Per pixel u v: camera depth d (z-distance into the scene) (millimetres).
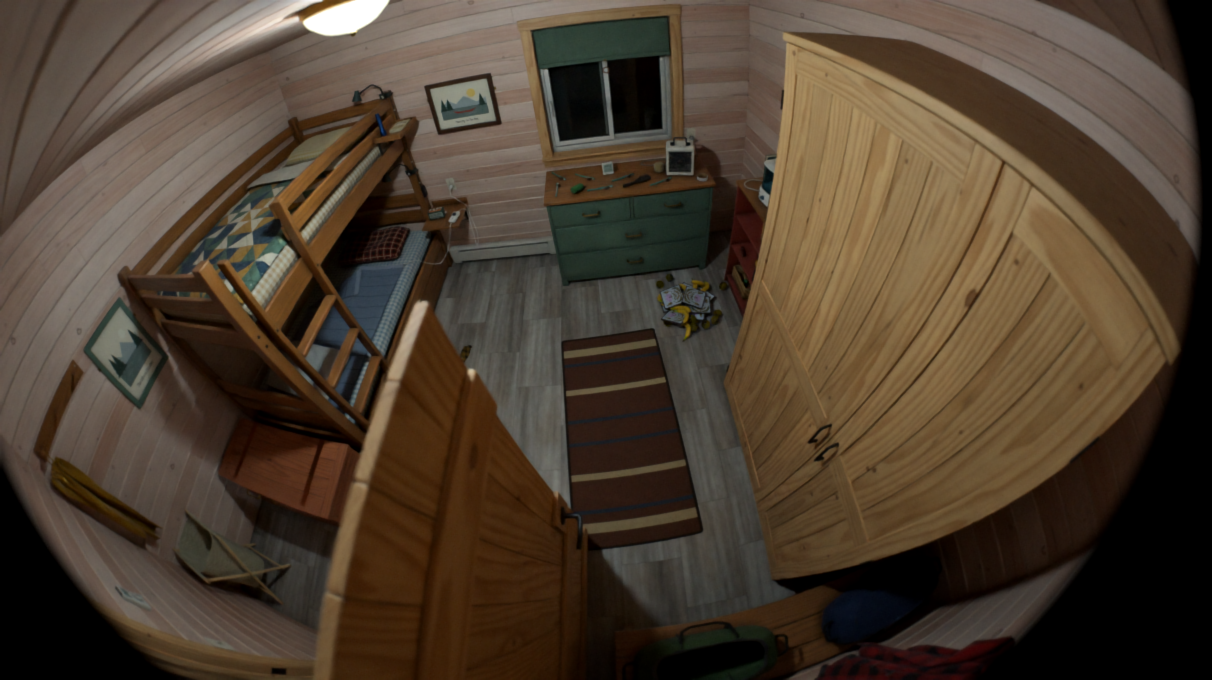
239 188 2066
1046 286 254
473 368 2566
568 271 3072
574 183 2865
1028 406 238
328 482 1376
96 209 898
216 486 1215
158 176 1379
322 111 2732
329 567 1237
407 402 353
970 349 419
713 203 3309
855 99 761
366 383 1832
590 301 2997
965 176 445
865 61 702
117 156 1054
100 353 762
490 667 273
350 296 2600
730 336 2501
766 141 2558
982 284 404
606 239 2895
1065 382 170
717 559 1279
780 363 1339
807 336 1123
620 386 2316
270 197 1950
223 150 1960
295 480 1350
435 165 3055
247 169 2157
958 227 471
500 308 3046
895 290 677
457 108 2780
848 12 1338
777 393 1354
